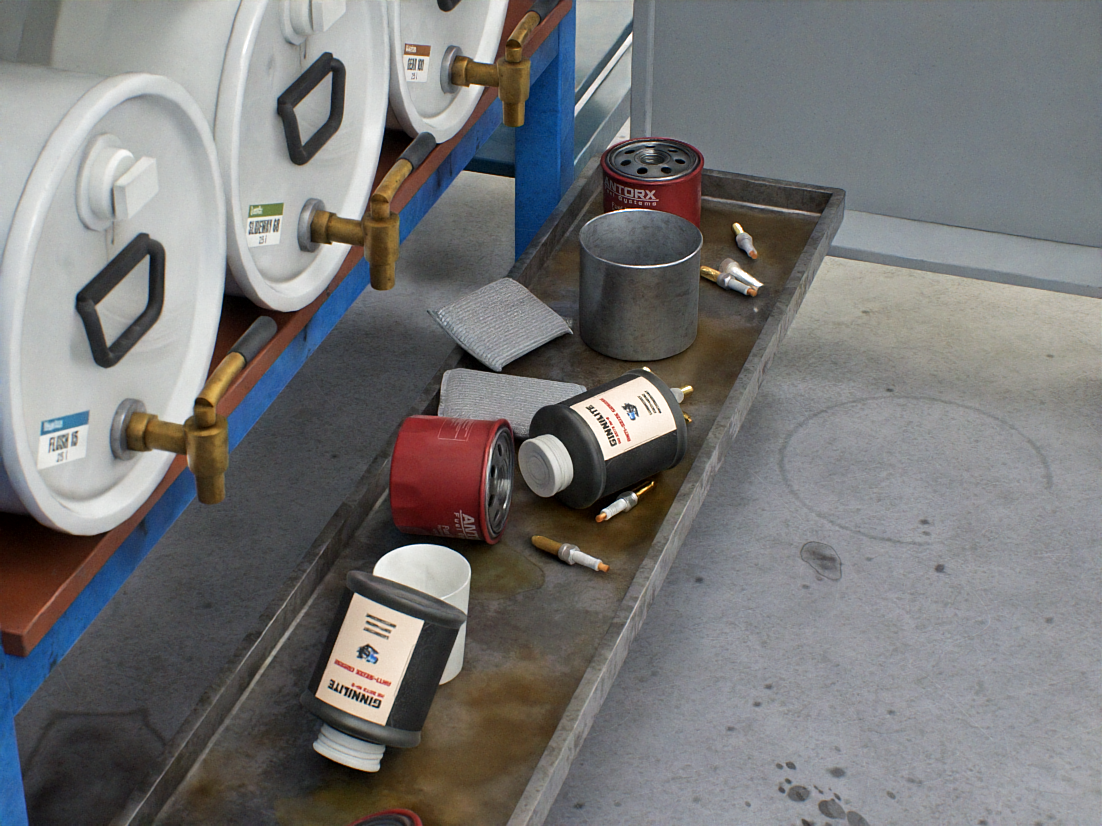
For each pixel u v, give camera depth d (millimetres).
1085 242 2556
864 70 2537
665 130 2648
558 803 2075
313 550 1907
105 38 1650
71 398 1487
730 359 2214
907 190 2591
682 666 2237
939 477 2508
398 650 1670
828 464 2528
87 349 1496
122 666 2233
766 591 2337
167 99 1519
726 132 2625
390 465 1928
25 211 1381
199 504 2459
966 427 2591
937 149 2556
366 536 1972
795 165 2619
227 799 1698
